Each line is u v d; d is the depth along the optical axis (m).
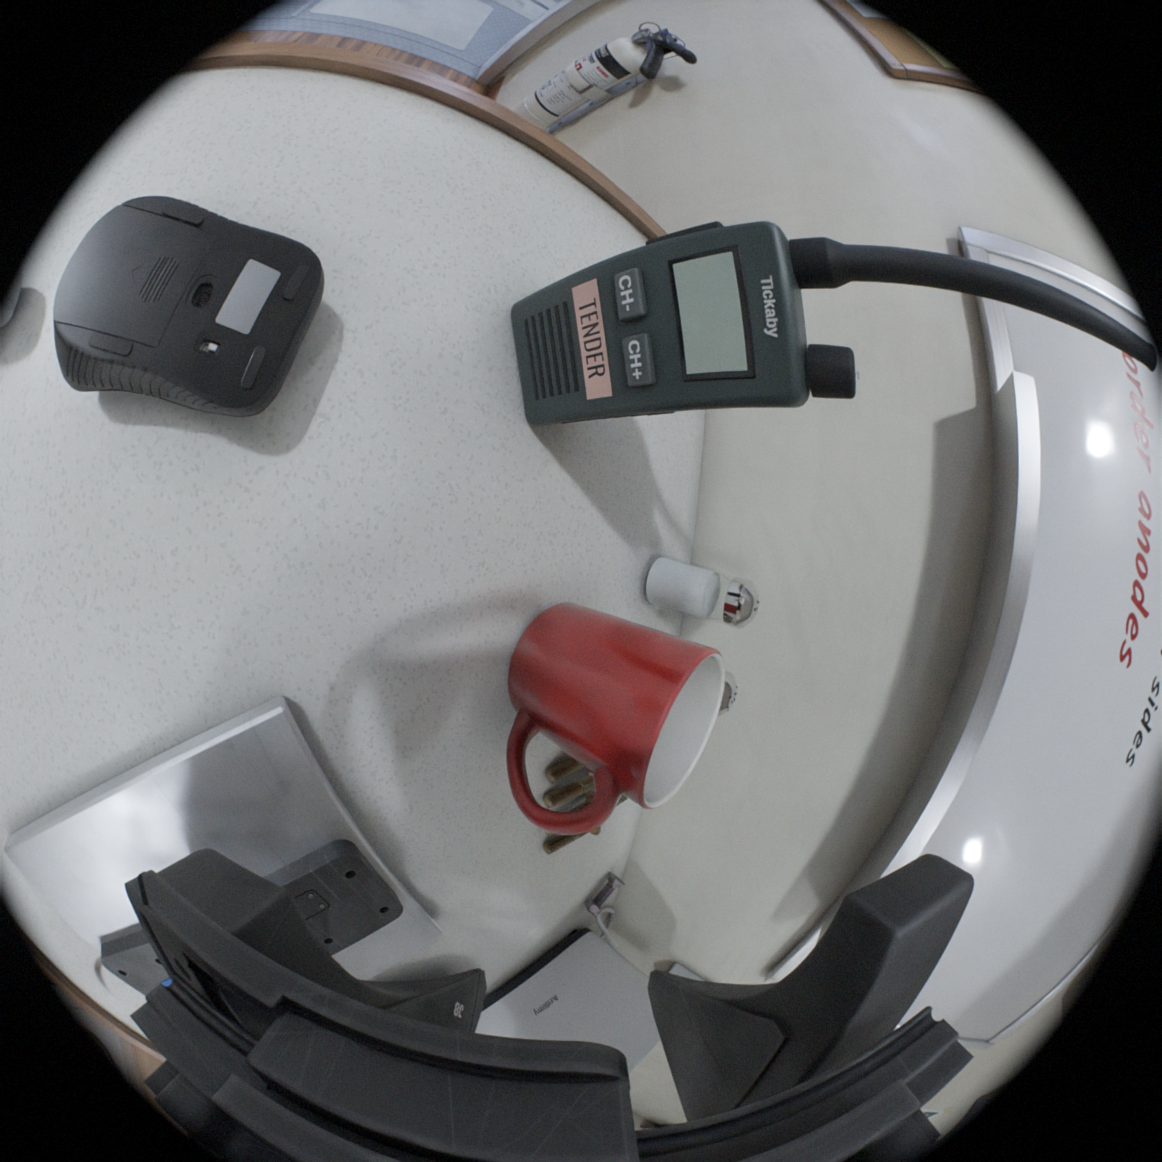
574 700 0.158
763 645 0.288
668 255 0.084
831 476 0.228
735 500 0.292
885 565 0.205
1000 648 0.107
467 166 0.095
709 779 0.336
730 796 0.319
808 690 0.260
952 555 0.163
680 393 0.106
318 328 0.089
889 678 0.208
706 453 0.304
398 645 0.147
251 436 0.085
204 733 0.084
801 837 0.262
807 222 0.172
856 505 0.217
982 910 0.093
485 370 0.144
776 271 0.065
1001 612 0.107
